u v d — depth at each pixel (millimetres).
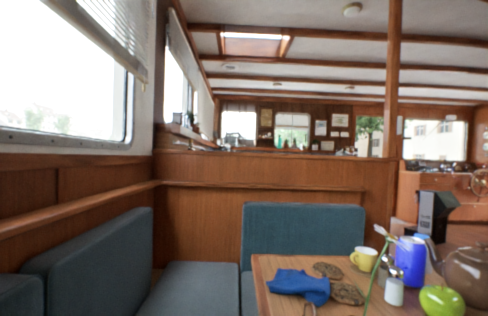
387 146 1345
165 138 1382
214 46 2425
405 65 2649
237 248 1302
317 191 1298
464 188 3871
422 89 3528
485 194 3764
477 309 470
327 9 1749
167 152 1313
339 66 2661
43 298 459
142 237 930
